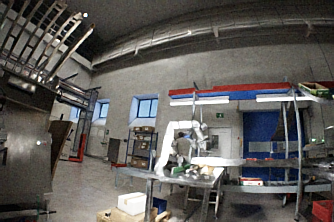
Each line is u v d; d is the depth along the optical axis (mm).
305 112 3984
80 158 4807
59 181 2234
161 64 7629
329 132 982
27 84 1052
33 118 1222
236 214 1814
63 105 11784
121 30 10029
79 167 3997
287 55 4810
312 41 4345
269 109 4400
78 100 10552
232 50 6055
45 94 1273
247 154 4540
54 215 1107
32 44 6033
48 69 7222
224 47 6284
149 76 7729
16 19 707
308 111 3788
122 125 7513
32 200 874
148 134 6638
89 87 10293
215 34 5920
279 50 5029
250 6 6308
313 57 4216
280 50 5007
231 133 5133
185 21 7979
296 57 4597
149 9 8069
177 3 7470
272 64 5044
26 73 1736
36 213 781
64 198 1615
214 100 2729
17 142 822
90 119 8536
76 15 1025
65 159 4387
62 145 1496
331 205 1016
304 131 3768
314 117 3767
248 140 4677
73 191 1987
